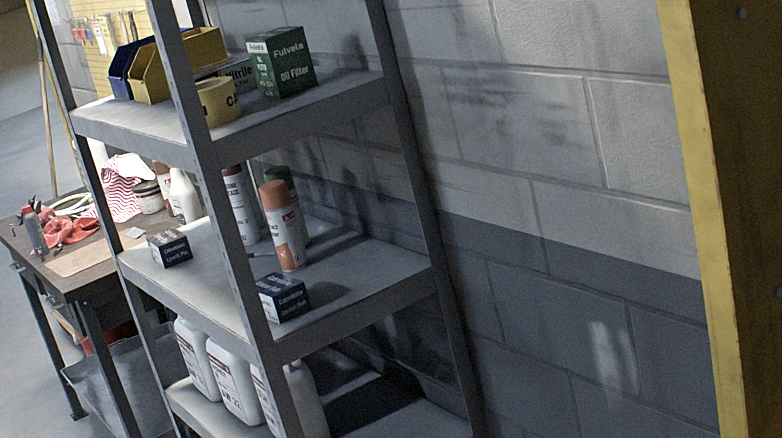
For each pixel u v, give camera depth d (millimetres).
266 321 2070
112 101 2711
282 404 2117
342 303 2188
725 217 1514
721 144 1486
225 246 1999
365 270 2330
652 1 1474
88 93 4334
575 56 1666
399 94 2147
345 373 2851
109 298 3136
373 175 2414
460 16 1891
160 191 3558
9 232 3826
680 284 1654
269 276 2258
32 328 5398
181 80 1902
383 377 2776
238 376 2631
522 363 2166
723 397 1653
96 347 3131
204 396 2918
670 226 1625
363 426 2558
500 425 2348
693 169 1528
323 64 2416
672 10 1442
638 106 1585
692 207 1560
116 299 3202
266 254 2571
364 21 2186
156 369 3012
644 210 1664
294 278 2211
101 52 3711
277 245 2420
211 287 2463
